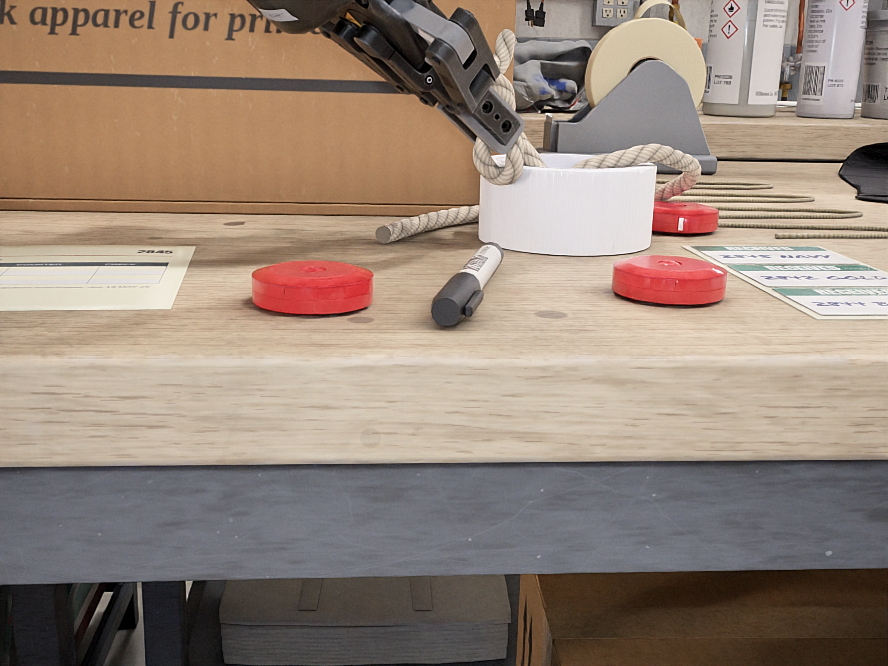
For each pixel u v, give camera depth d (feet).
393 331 1.316
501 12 2.137
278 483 1.332
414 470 1.344
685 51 3.151
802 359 1.258
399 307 1.440
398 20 1.509
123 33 2.083
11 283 1.513
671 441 1.267
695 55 3.157
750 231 2.165
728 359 1.250
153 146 2.145
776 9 3.895
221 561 1.354
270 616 4.358
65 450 1.202
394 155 2.193
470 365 1.220
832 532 1.423
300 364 1.201
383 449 1.237
